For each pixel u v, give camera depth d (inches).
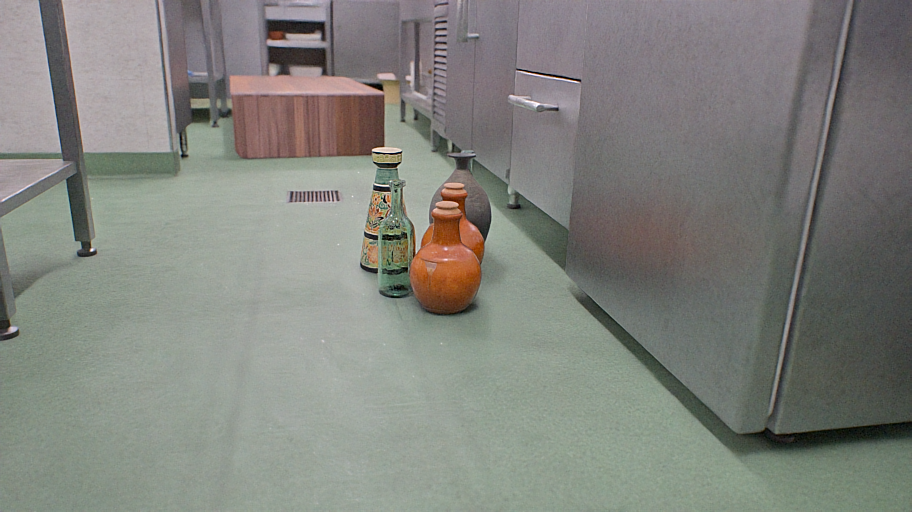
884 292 36.83
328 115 128.14
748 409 37.45
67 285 61.63
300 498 34.27
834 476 37.28
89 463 36.54
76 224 68.47
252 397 43.62
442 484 35.66
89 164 105.51
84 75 101.68
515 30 78.17
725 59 37.55
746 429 37.87
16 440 38.38
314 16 239.92
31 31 98.56
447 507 33.92
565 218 64.67
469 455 38.21
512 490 35.35
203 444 38.51
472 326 55.37
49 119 102.57
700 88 40.06
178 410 41.88
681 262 42.85
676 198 43.17
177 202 92.51
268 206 91.79
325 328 54.19
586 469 37.26
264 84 142.46
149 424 40.31
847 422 39.22
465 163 69.15
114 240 75.12
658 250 45.69
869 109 33.15
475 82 98.06
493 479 36.19
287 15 238.07
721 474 37.17
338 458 37.60
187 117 122.15
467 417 42.04
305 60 270.02
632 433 40.83
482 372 47.77
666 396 45.24
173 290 61.18
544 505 34.27
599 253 55.25
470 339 52.96
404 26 179.74
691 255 41.68
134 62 102.48
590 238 56.95
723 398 38.90
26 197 55.02
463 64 105.32
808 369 37.43
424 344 51.87
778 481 36.71
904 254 36.30
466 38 94.69
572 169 62.47
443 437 39.86
